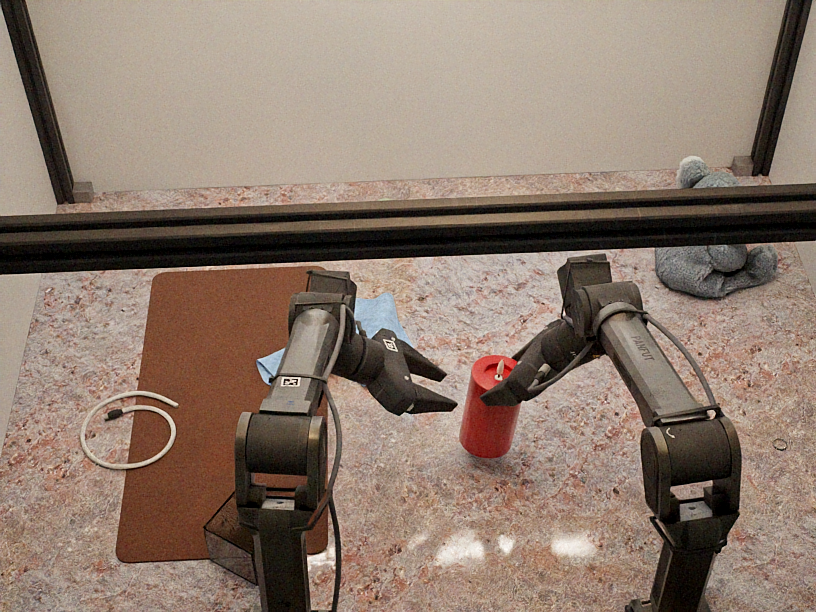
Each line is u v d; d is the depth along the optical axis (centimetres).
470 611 160.6
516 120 212.2
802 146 202.2
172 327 195.4
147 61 200.0
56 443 180.2
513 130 213.7
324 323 143.7
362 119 210.4
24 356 192.0
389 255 86.2
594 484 174.3
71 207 216.1
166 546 167.4
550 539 168.0
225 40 198.0
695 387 186.4
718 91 210.0
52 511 172.0
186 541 167.9
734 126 215.5
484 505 172.0
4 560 166.5
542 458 177.5
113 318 197.5
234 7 193.8
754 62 206.1
